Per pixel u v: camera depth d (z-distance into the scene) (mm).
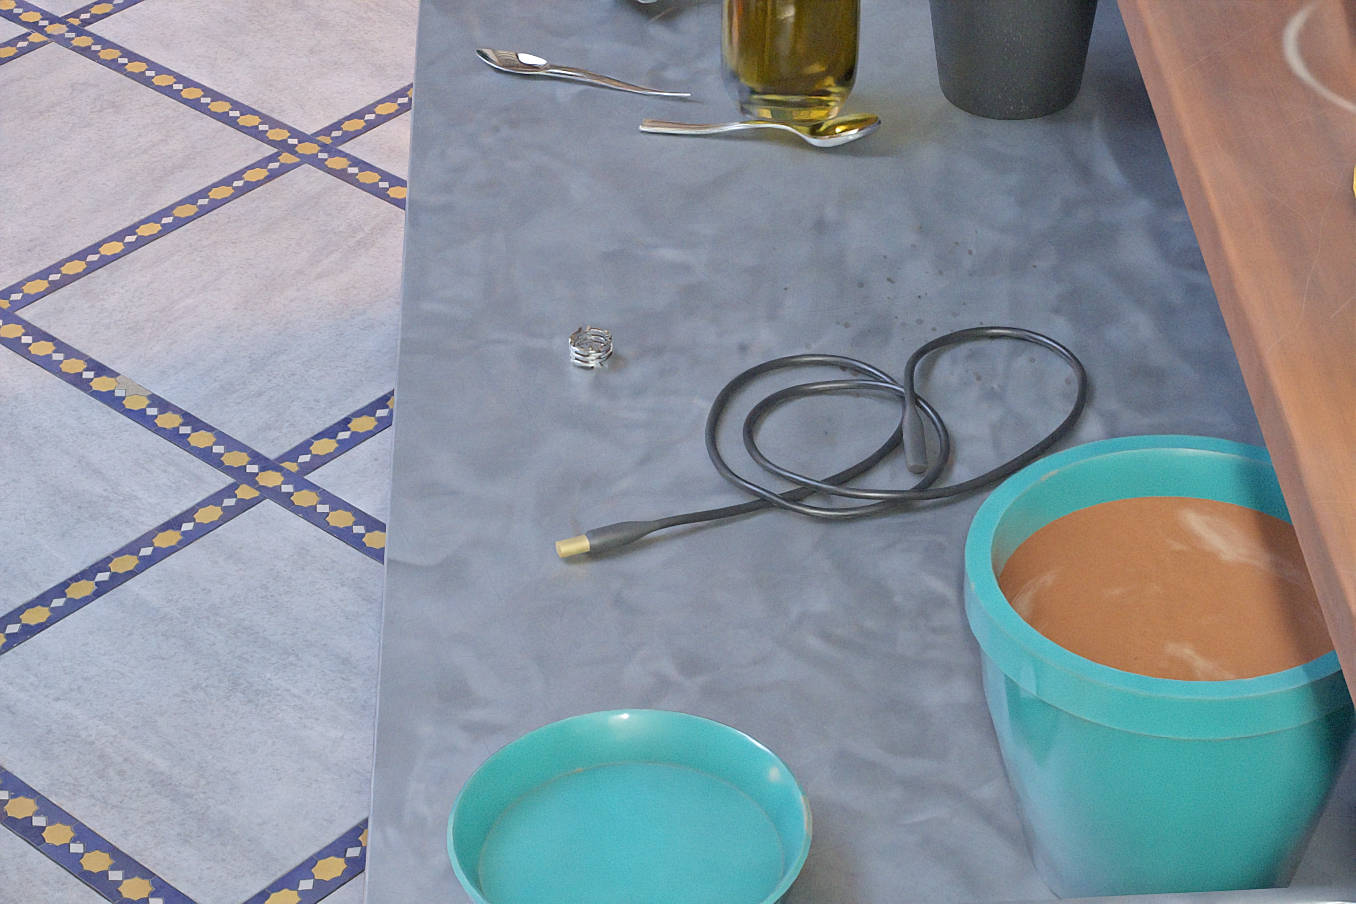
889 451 1547
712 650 1428
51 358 3209
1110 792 1204
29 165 3536
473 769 1366
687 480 1537
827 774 1356
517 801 1339
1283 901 1126
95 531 2963
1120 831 1220
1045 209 1737
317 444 3070
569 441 1567
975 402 1585
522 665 1424
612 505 1522
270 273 3332
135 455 3063
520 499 1528
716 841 1315
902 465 1542
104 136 3585
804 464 1545
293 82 3678
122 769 2680
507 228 1737
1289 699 1163
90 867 2581
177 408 3128
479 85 1873
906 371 1585
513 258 1711
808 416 1579
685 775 1349
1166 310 1650
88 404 3138
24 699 2761
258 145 3558
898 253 1704
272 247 3375
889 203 1748
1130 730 1173
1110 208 1736
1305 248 856
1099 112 1825
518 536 1504
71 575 2908
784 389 1590
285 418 3108
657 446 1562
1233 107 921
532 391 1605
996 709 1239
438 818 1341
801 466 1544
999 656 1203
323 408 3121
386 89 3657
